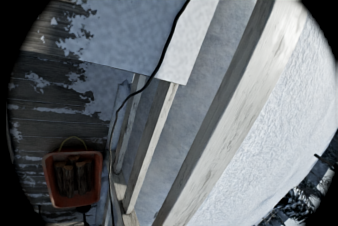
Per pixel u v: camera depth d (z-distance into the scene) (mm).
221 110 274
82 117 1038
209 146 306
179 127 902
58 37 207
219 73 796
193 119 870
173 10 270
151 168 1051
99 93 1017
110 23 234
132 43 267
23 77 734
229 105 269
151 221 1330
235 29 721
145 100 1000
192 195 392
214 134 293
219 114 277
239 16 700
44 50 205
